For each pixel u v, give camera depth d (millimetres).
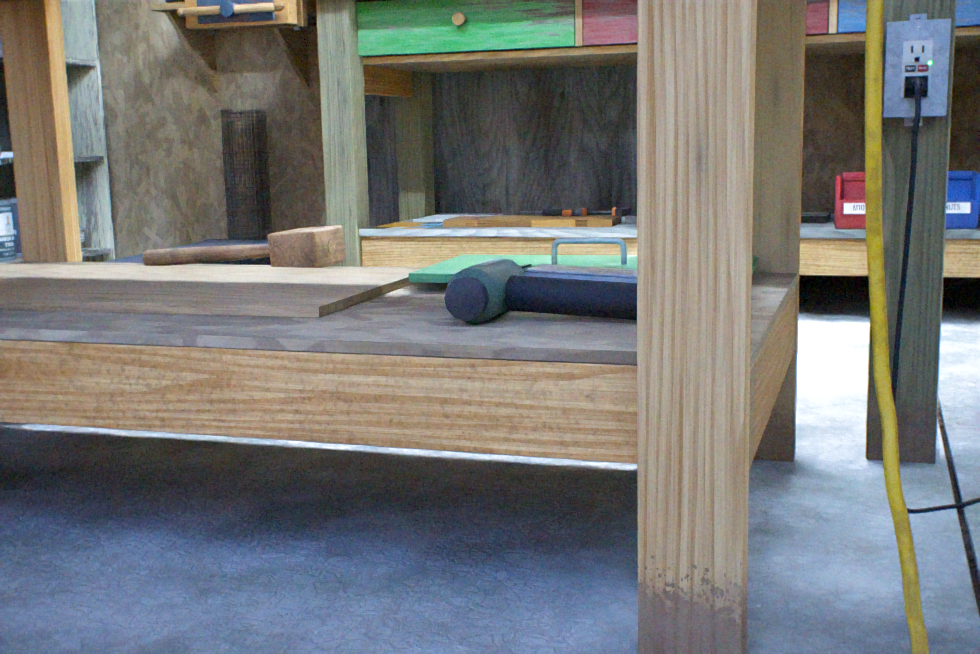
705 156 913
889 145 1506
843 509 1373
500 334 1097
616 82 3465
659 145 923
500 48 2925
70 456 1684
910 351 1539
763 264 1543
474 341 1062
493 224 3056
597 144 3513
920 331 1531
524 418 1039
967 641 1015
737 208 912
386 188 3754
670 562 977
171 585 1180
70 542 1317
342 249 1746
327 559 1243
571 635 1040
